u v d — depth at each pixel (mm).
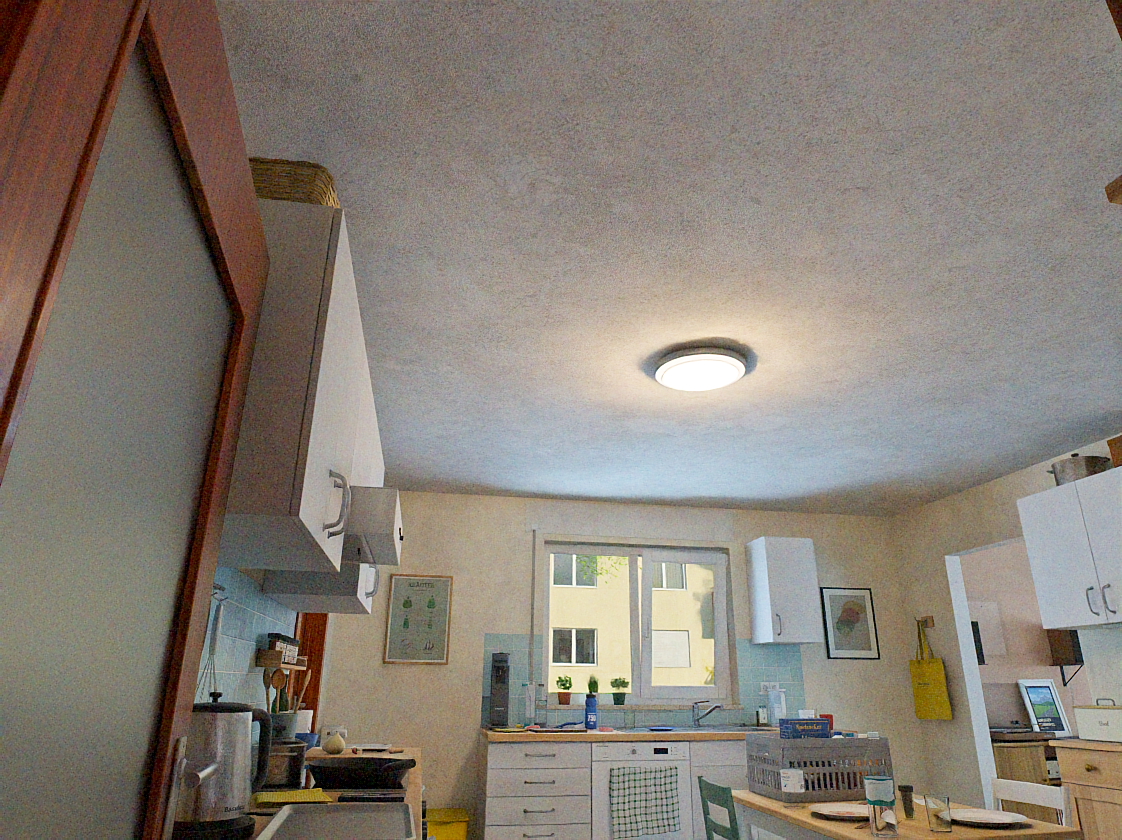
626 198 1955
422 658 4590
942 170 1825
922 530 5210
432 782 4360
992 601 5510
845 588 5296
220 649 2014
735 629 5053
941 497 5005
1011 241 2112
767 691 4929
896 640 5249
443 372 3064
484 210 2011
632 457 4180
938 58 1494
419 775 2143
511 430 3756
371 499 2062
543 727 4471
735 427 3679
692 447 3994
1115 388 3146
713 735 4182
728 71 1540
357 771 1827
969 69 1519
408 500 4942
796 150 1768
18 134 475
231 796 1235
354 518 2035
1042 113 1631
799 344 2778
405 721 4452
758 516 5391
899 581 5421
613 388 3211
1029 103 1604
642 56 1506
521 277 2342
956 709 4722
